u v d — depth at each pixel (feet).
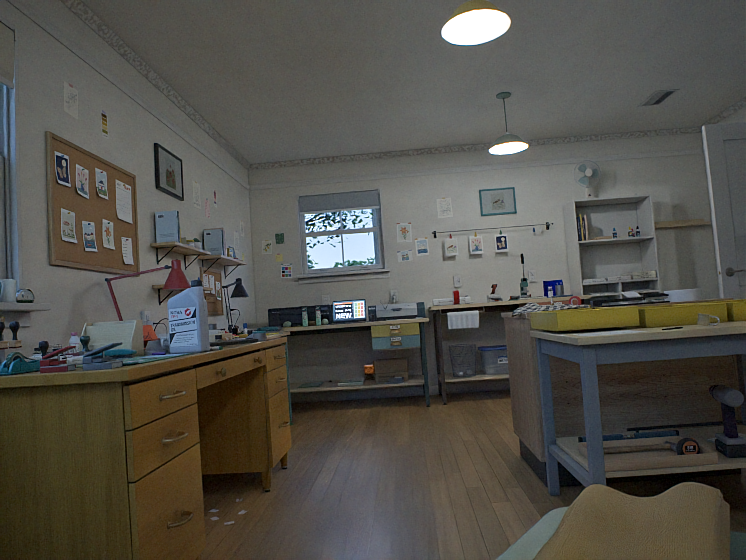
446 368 17.879
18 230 7.075
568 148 18.002
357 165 18.400
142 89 11.015
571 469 6.620
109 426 4.430
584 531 2.590
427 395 15.605
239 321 16.477
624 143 17.898
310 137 16.213
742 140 12.415
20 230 7.114
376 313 16.519
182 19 9.433
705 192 17.658
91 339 6.432
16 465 4.462
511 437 11.261
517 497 7.700
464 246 18.046
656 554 2.281
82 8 8.725
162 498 4.857
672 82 13.766
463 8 7.408
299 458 10.796
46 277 7.589
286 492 8.688
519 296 16.783
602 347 5.837
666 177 17.759
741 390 7.640
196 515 5.574
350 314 16.573
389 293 18.116
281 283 18.352
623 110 15.660
